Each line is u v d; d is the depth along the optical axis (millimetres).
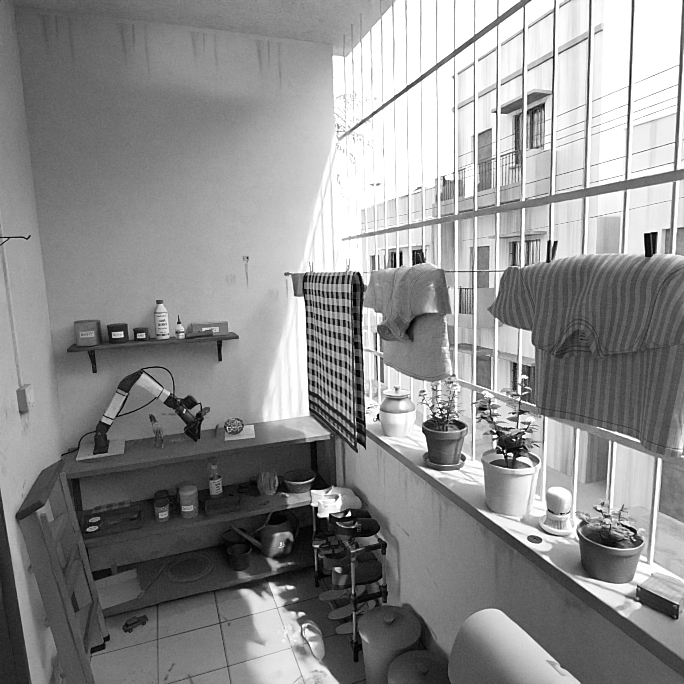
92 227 2566
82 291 2588
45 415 2297
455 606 1800
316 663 2187
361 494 2628
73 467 2359
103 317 2640
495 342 1724
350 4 2444
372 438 2289
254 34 2719
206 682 2101
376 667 1935
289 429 2843
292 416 3092
